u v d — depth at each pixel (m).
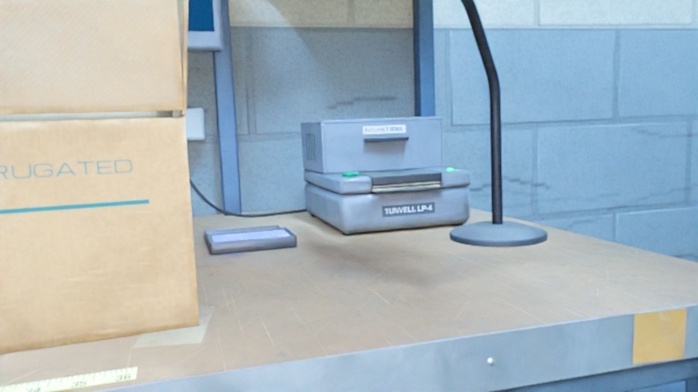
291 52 1.118
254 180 1.123
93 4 0.405
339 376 0.393
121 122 0.431
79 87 0.416
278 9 1.103
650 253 0.652
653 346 0.461
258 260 0.693
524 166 1.282
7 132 0.410
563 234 0.777
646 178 1.372
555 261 0.631
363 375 0.397
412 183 0.843
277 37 1.107
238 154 1.110
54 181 0.422
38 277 0.425
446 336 0.421
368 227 0.824
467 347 0.417
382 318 0.465
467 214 0.864
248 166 1.118
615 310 0.464
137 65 0.424
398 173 0.857
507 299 0.503
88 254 0.434
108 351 0.419
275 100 1.119
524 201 1.291
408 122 0.921
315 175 0.945
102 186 0.432
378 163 0.915
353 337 0.426
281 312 0.491
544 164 1.294
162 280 0.452
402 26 1.174
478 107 1.236
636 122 1.350
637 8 1.316
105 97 0.423
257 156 1.120
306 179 1.013
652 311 0.458
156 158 0.441
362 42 1.154
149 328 0.452
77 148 0.424
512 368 0.429
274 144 1.127
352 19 1.145
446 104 1.217
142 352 0.414
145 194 0.441
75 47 0.409
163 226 0.448
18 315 0.424
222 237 0.776
